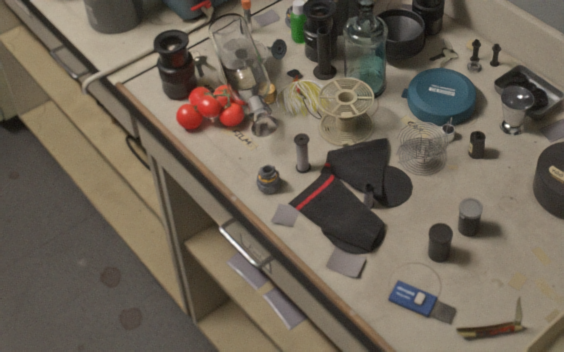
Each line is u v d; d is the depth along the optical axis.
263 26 1.600
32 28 1.800
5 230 2.265
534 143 1.391
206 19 1.590
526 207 1.285
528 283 1.179
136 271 2.185
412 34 1.543
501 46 1.572
